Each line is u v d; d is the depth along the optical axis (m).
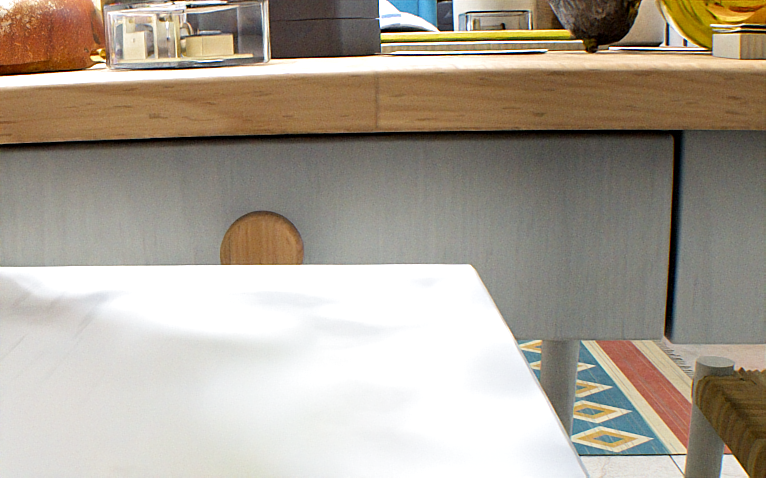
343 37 0.573
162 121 0.391
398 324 0.238
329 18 0.572
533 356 2.394
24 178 0.449
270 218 0.393
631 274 0.387
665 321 0.397
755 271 0.373
